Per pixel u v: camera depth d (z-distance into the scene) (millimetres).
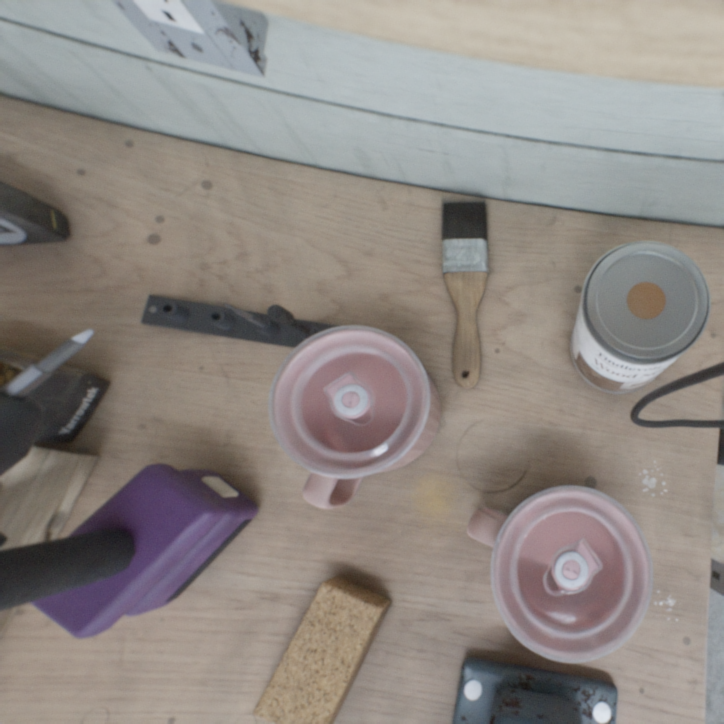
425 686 410
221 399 453
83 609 356
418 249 480
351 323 466
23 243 473
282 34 360
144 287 471
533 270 476
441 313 468
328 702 382
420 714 407
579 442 445
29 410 236
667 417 450
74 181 488
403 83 376
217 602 423
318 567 427
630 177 434
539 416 450
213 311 447
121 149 494
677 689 410
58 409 425
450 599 422
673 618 419
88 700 412
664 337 339
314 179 492
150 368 458
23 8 402
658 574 425
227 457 444
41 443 446
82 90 472
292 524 433
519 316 468
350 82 386
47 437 427
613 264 348
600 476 440
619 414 450
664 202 463
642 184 441
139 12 325
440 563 427
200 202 486
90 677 415
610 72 83
